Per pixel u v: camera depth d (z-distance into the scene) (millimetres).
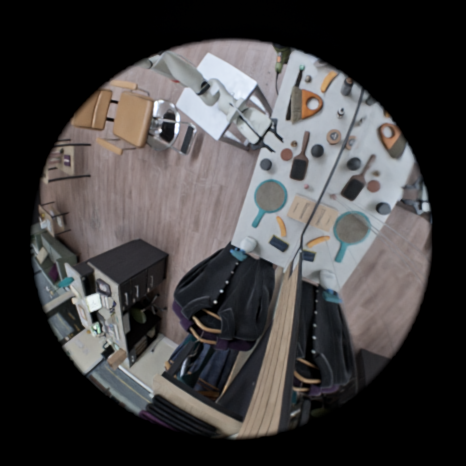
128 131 1605
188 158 1970
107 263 2070
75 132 2593
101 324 2226
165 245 2574
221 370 1313
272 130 587
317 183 884
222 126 1063
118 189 2577
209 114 1064
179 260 2568
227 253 1248
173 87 1740
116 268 2048
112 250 2305
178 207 2253
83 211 3183
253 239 1099
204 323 772
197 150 1897
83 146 2604
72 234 3698
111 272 1969
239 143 1408
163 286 2923
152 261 2357
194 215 2201
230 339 726
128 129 1601
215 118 1060
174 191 2194
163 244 2583
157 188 2280
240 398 596
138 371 2769
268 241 1082
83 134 2520
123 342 2353
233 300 882
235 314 839
